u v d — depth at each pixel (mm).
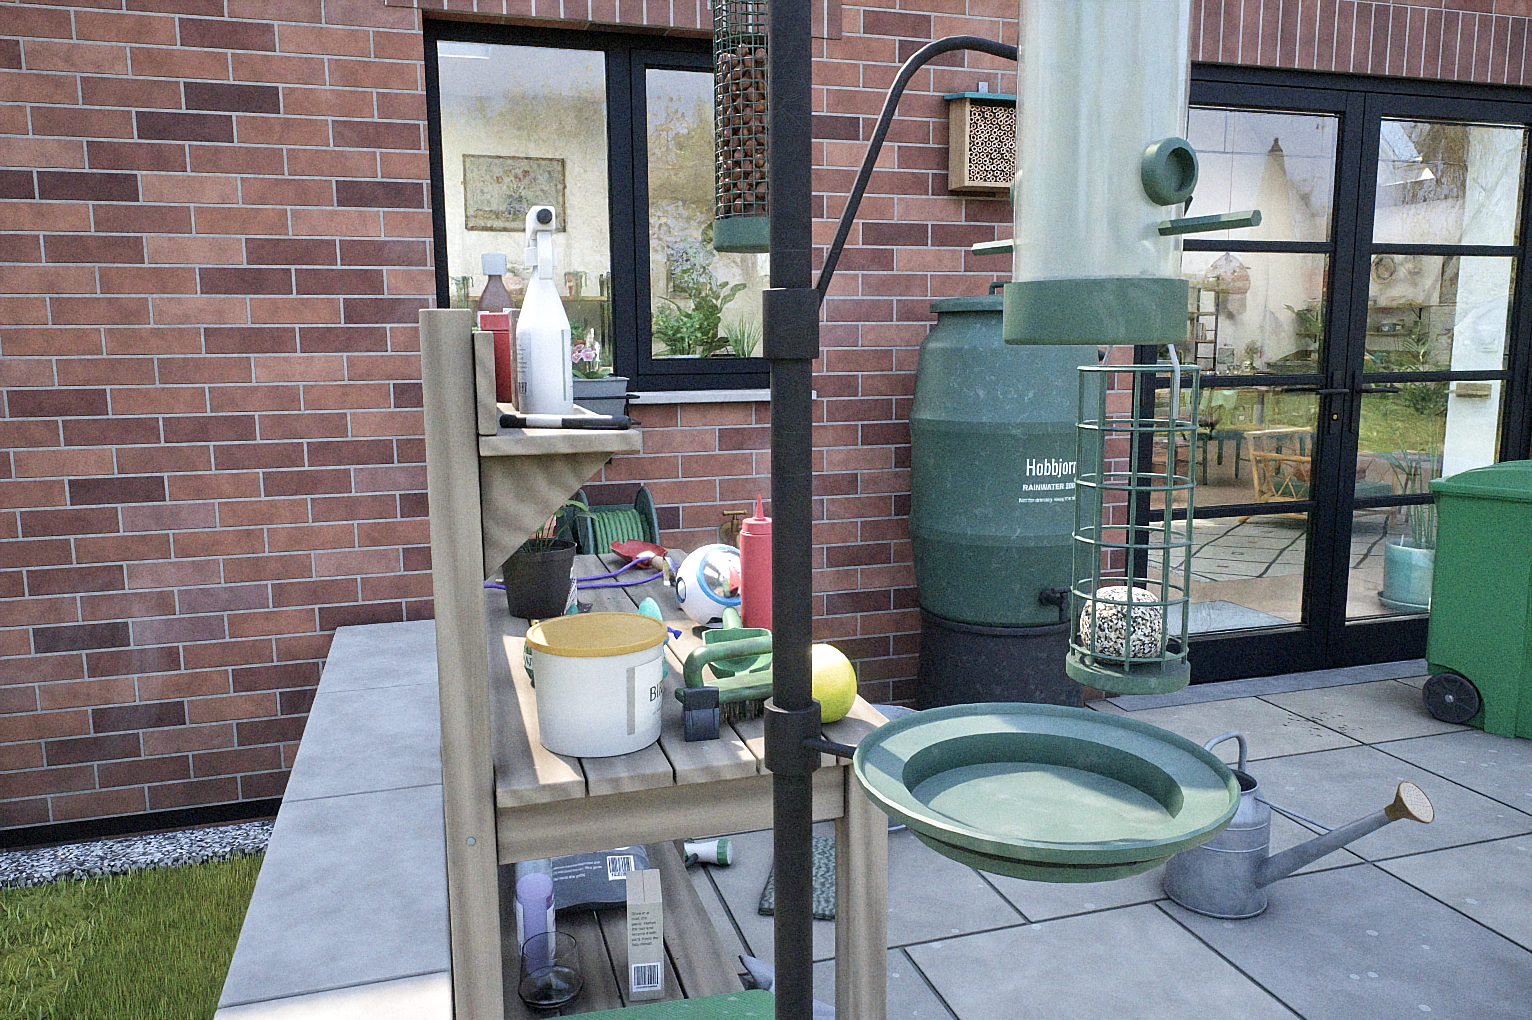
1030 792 627
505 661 1421
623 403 2920
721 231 843
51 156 2647
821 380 3292
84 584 2795
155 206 2725
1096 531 705
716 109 839
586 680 1074
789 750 660
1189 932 2294
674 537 3227
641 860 1849
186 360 2792
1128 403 3610
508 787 1021
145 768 2897
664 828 1103
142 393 2774
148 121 2695
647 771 1058
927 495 3032
